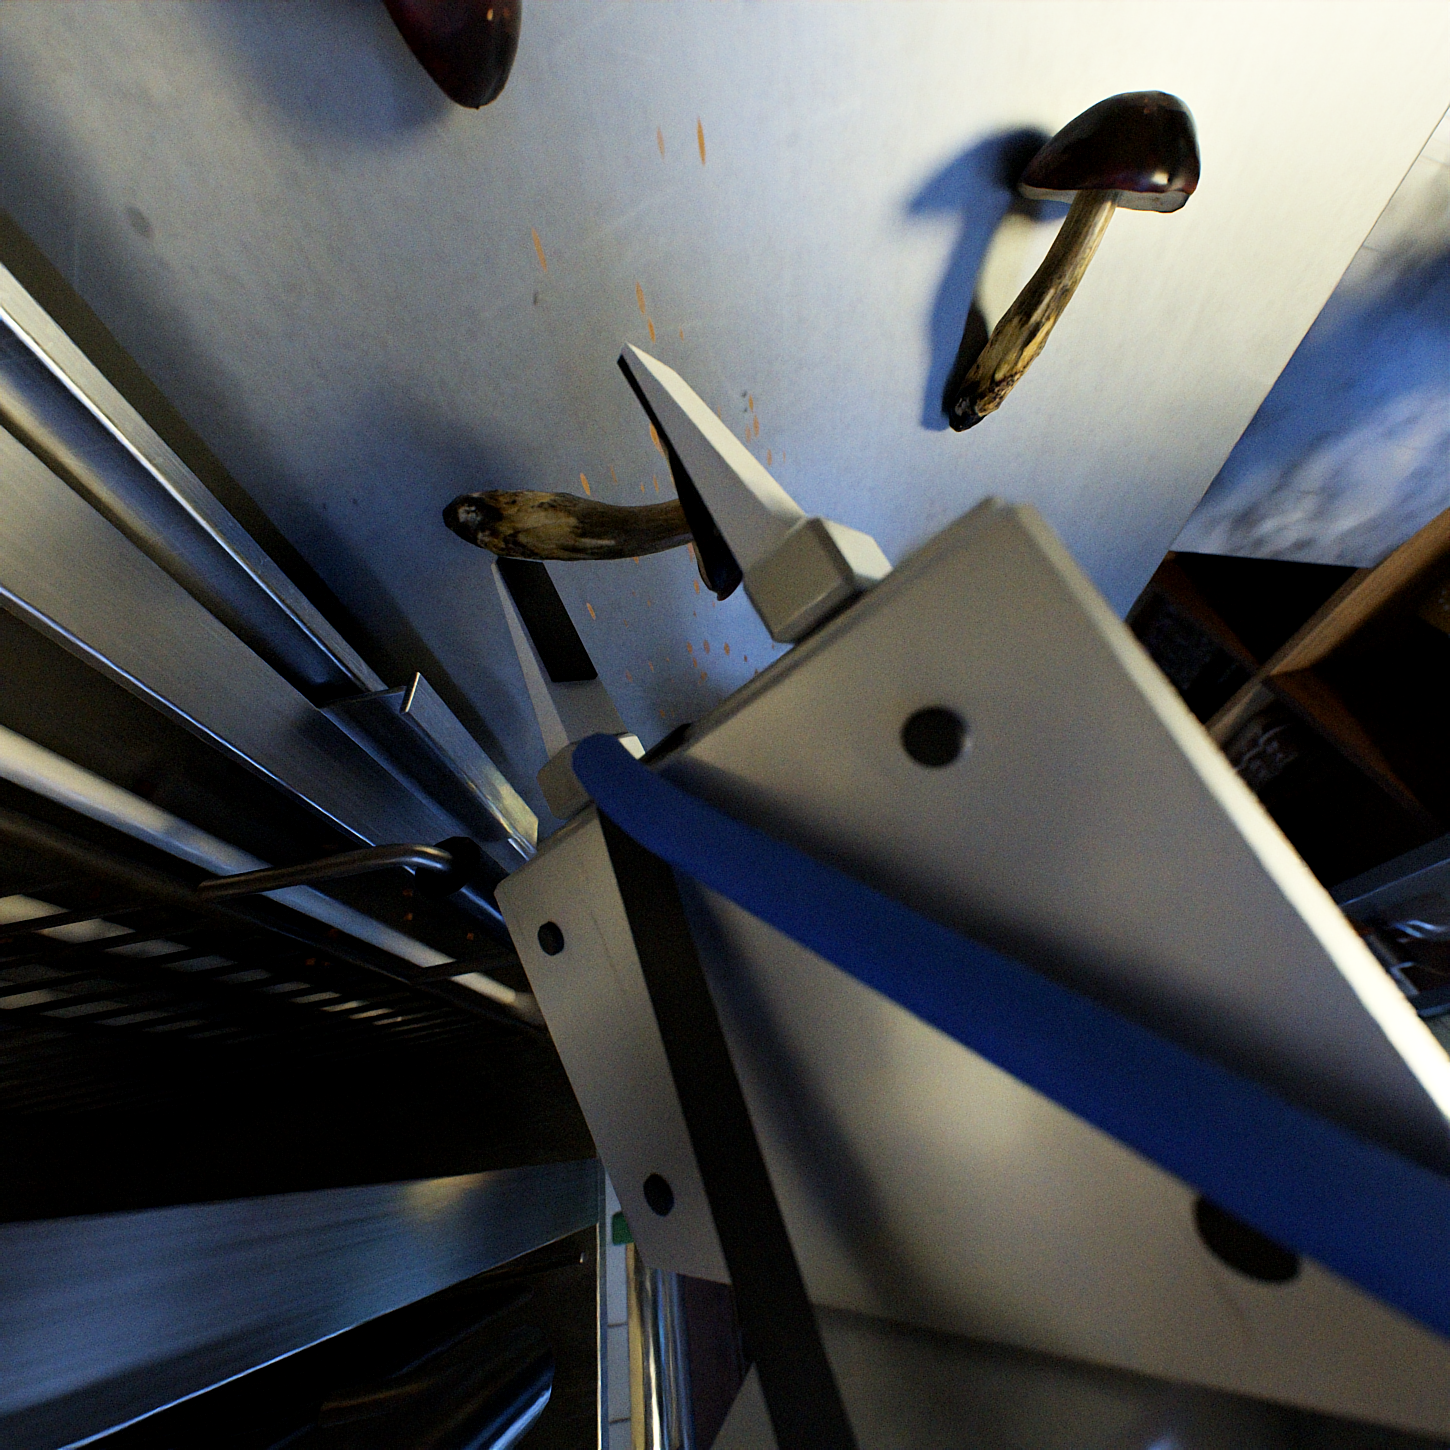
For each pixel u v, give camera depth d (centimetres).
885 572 7.4
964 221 12.6
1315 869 151.0
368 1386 13.6
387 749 18.1
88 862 10.9
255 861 17.8
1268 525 41.1
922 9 10.1
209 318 11.7
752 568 7.2
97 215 10.3
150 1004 17.3
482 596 18.2
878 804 5.6
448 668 20.4
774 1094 7.1
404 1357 16.3
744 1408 7.8
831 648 5.7
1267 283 14.7
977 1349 5.8
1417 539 80.3
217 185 10.3
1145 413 17.1
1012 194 12.3
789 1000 6.7
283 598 14.1
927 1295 6.1
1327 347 31.0
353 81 9.6
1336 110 12.1
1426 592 91.1
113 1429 7.7
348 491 14.9
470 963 19.9
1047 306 12.4
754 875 5.5
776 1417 5.8
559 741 10.7
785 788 6.3
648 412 8.3
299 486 14.6
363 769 15.9
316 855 23.0
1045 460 17.8
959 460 17.3
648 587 19.0
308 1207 11.4
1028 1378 5.3
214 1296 9.3
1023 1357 5.5
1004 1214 5.4
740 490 7.3
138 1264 8.4
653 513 10.4
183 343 12.0
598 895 8.8
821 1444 5.5
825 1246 6.9
